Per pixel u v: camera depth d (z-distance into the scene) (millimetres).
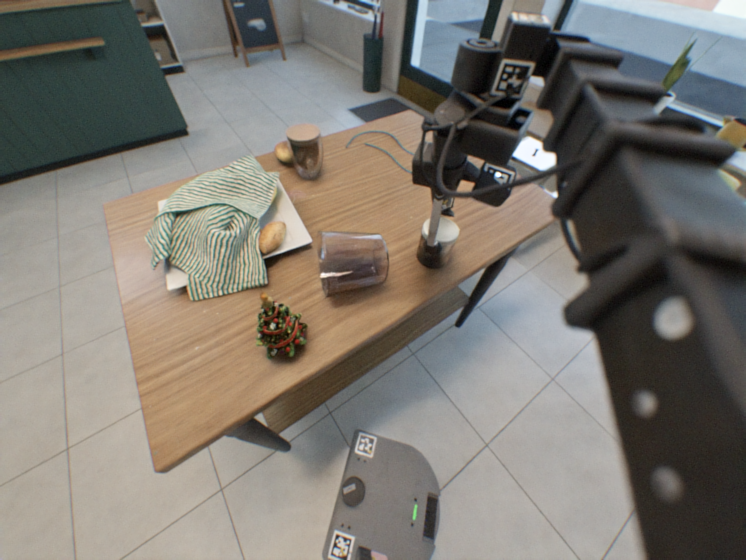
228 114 2665
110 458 1010
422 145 326
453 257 640
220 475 991
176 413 431
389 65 2951
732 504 59
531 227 708
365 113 2738
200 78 3195
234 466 1009
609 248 110
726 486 61
